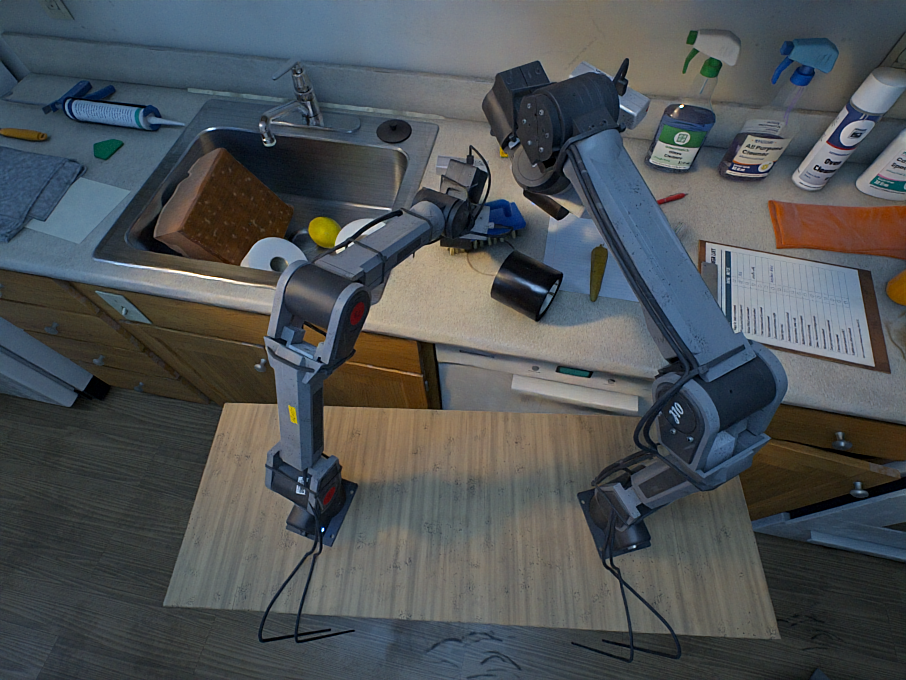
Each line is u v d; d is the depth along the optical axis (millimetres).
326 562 706
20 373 1473
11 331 1426
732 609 662
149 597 1470
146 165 1116
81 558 1532
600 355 827
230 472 778
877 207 963
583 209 541
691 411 367
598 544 704
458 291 907
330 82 1157
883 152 955
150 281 937
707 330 371
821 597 1421
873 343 823
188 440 1724
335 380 1207
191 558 714
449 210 670
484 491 752
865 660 1341
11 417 1789
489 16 972
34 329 1359
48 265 966
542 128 409
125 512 1602
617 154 397
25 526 1587
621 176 395
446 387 1138
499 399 1133
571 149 389
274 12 1058
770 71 951
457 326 866
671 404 388
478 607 671
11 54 1311
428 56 1070
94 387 1750
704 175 1049
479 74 1081
